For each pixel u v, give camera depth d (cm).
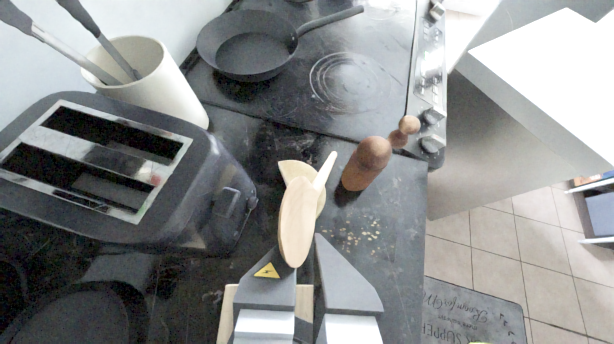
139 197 27.5
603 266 126.4
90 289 31.7
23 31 20.8
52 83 31.7
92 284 31.4
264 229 38.1
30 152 23.4
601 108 62.7
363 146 30.8
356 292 9.4
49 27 29.9
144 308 32.3
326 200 41.0
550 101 63.0
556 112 61.2
